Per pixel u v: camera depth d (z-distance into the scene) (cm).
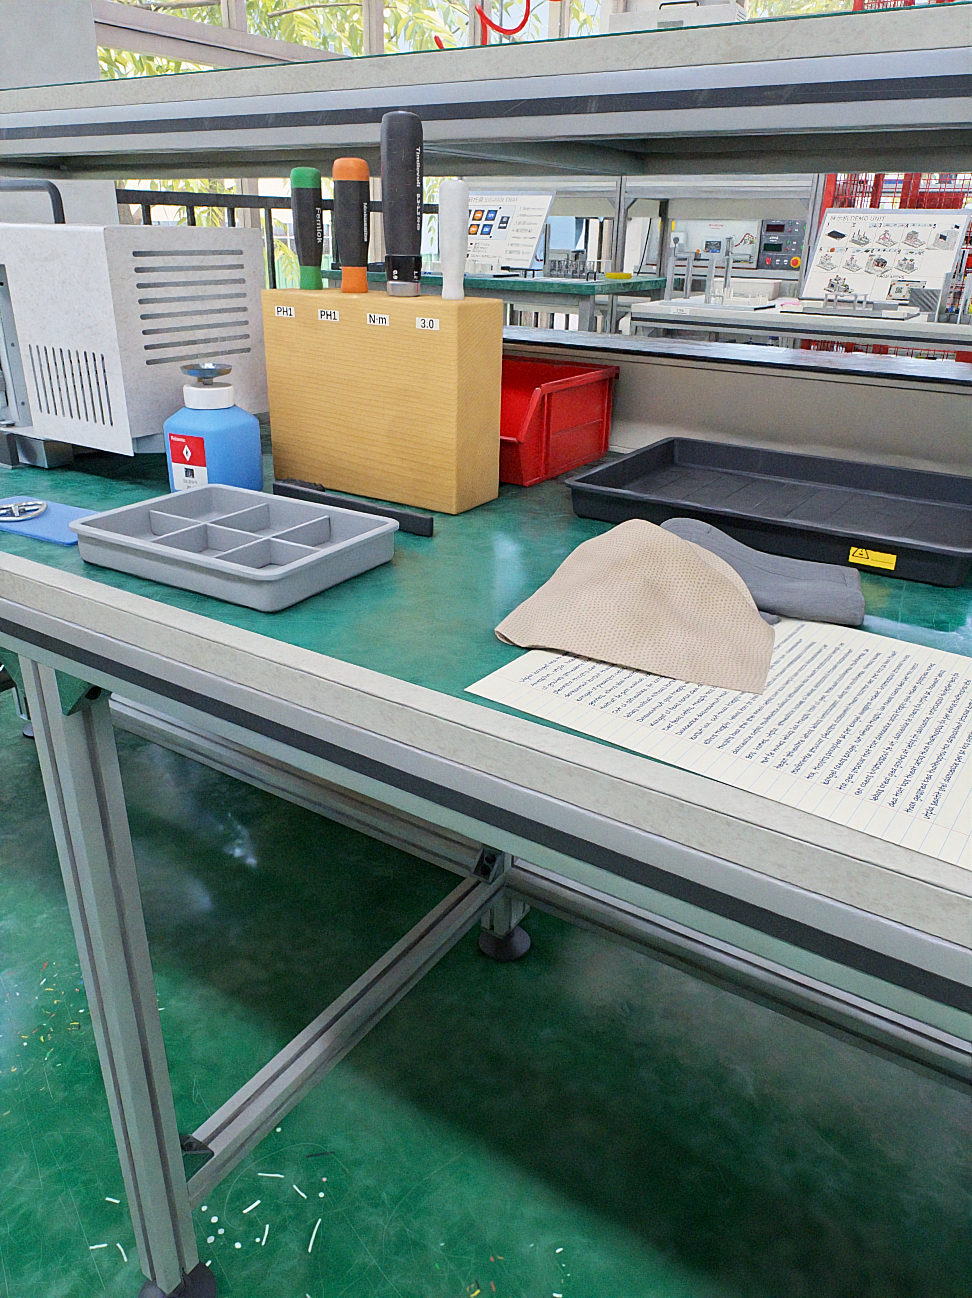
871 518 77.0
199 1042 127.5
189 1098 119.4
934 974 35.8
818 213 334.1
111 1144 113.3
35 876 158.9
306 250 79.2
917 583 64.3
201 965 140.7
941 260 288.7
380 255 432.7
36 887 156.3
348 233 76.0
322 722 50.6
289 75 82.6
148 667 57.9
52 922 148.6
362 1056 125.9
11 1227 103.8
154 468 89.8
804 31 60.5
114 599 58.9
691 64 64.7
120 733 203.4
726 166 113.6
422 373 73.9
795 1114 118.9
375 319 74.6
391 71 77.2
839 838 37.1
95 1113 117.2
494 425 78.6
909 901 35.6
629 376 96.2
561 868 44.6
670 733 44.4
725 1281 99.9
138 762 192.7
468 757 45.8
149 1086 84.4
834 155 108.0
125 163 167.6
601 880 43.5
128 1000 78.1
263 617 56.7
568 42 68.7
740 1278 100.2
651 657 50.7
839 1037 113.2
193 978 138.3
